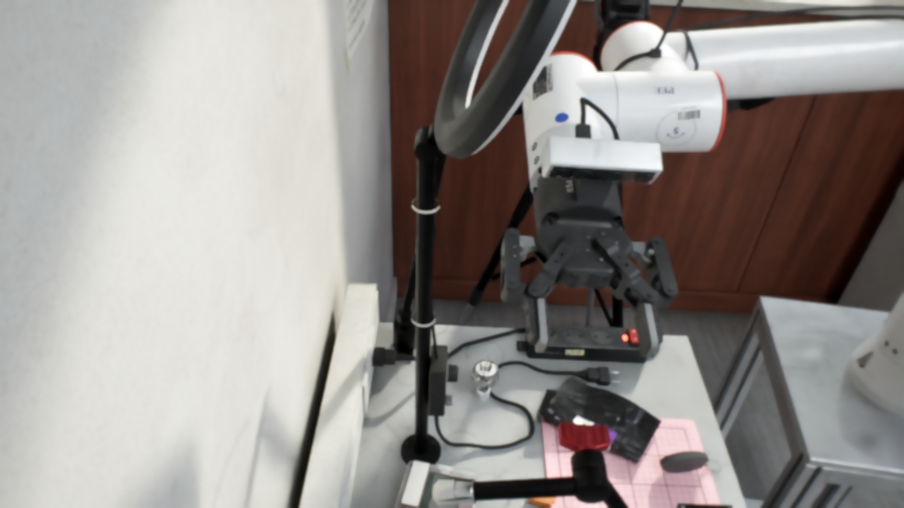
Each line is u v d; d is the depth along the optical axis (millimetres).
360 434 973
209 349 525
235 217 575
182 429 476
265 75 645
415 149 641
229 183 555
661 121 625
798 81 708
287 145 745
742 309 2342
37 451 303
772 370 1124
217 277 536
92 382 350
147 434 419
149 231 409
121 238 374
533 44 458
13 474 286
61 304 318
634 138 636
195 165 479
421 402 887
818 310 1195
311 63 847
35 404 300
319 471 838
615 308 1515
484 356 1125
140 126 391
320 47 898
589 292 2029
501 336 1159
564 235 557
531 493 503
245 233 605
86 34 328
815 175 2010
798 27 709
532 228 2161
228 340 571
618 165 509
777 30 707
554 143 511
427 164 659
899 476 939
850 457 949
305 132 833
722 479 955
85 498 347
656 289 556
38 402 302
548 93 629
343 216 1165
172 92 433
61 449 323
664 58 670
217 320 541
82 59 326
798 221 2117
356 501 906
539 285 525
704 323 2307
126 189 377
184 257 467
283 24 702
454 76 661
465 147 539
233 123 557
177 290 457
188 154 465
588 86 628
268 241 685
